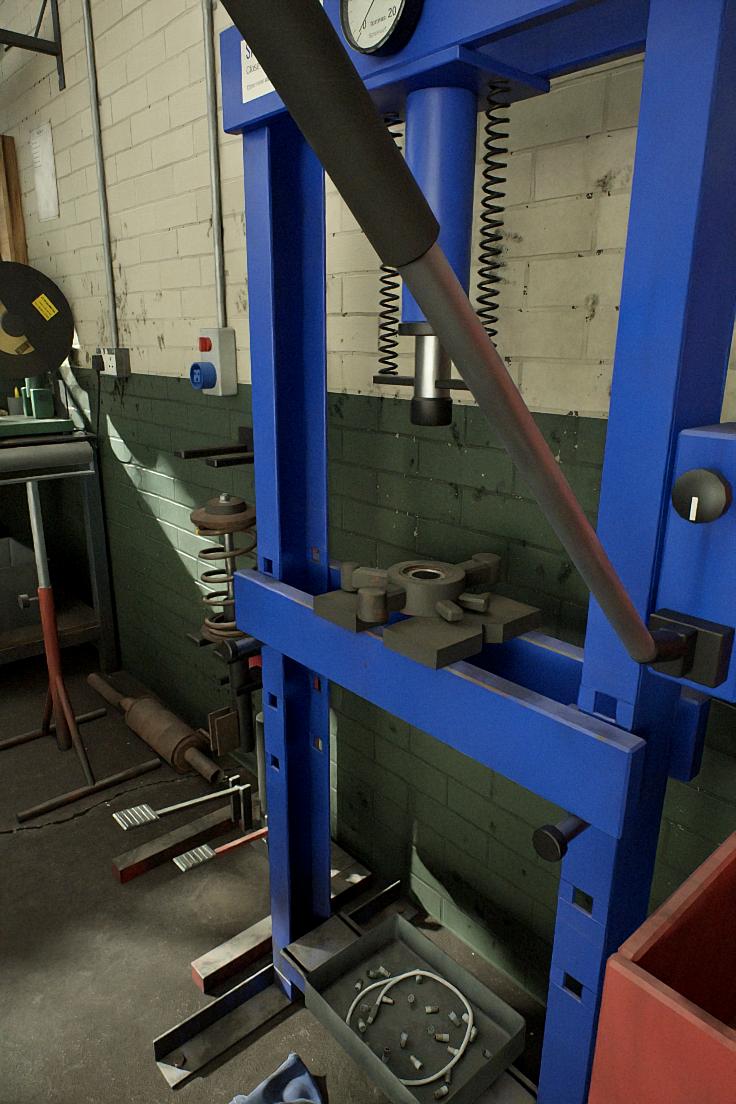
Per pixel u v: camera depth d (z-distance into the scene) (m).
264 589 1.107
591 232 1.025
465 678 0.815
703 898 0.463
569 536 0.454
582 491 1.114
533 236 1.096
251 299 1.053
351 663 0.973
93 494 2.542
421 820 1.564
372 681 0.946
